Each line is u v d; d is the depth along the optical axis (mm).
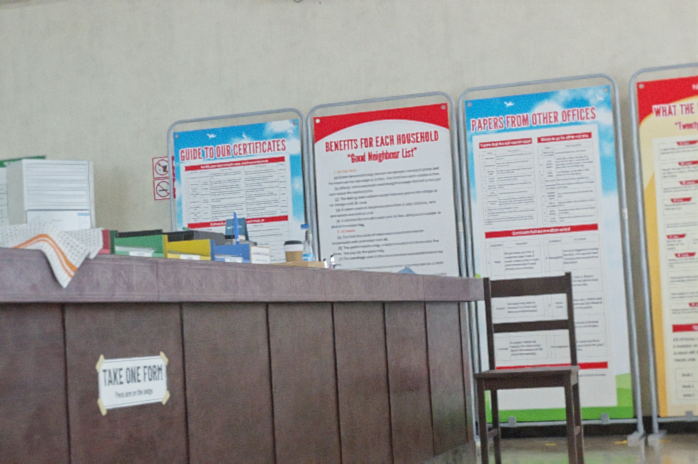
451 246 7648
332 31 8107
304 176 8120
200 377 3676
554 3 7692
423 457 5670
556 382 5792
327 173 7905
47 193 7942
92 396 3121
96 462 3115
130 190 8482
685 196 7261
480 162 7614
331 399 4652
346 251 7848
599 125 7423
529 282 6200
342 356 4795
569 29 7658
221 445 3771
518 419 7482
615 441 7118
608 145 7402
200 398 3666
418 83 7923
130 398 3291
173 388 3516
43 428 2913
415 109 7752
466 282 6115
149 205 8435
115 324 3250
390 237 7763
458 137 7832
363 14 8050
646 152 7338
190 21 8405
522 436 7628
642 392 7438
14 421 2810
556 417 7419
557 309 7443
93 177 8568
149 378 3393
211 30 8357
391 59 7982
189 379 3596
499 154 7583
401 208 7749
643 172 7339
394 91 7967
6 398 2789
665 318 7265
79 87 8629
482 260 7586
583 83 7619
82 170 8068
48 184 7950
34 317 2913
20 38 8783
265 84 8227
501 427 7668
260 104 8232
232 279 3632
